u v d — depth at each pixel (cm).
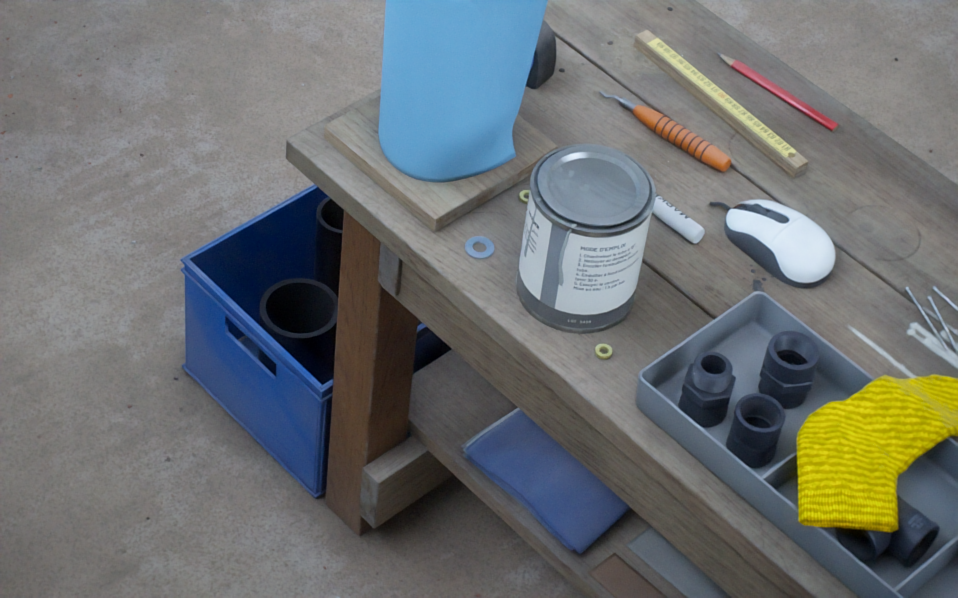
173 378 246.2
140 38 289.3
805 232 191.5
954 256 196.0
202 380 244.3
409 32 185.0
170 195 267.9
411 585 227.8
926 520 168.0
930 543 169.9
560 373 182.0
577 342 184.8
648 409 178.2
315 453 229.8
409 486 226.8
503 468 218.5
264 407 234.6
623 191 180.7
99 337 249.9
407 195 193.9
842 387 182.1
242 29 292.3
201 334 239.1
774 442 174.2
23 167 269.5
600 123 205.6
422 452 224.7
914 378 182.8
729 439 176.0
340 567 228.8
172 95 281.5
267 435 237.2
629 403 180.2
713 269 192.4
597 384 181.4
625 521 217.4
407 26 184.7
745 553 172.0
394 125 193.3
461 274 189.6
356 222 202.1
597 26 216.3
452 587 228.0
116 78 283.1
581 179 181.4
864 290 191.9
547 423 191.3
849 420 174.8
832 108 209.8
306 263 251.3
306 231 247.4
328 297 235.3
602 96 208.5
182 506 233.1
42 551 227.4
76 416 241.1
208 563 227.9
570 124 205.2
